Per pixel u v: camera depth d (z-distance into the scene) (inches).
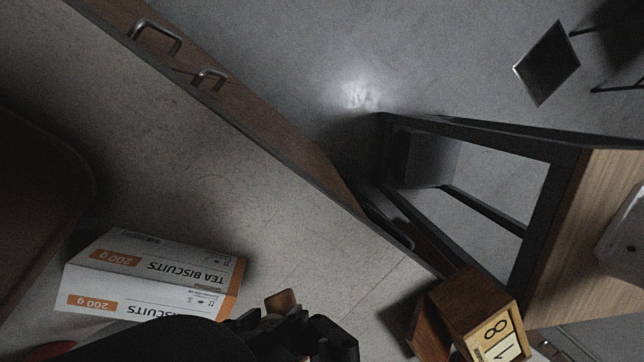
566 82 53.09
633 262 15.74
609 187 15.26
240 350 2.94
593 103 56.38
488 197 59.41
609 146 16.14
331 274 12.96
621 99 57.62
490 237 64.06
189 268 9.66
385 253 13.22
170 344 2.45
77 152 8.13
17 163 8.46
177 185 9.90
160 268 9.08
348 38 41.65
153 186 9.73
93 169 9.11
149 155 9.33
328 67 42.53
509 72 49.64
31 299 10.24
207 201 10.35
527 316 18.11
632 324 64.10
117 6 16.26
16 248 9.35
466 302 12.89
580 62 52.14
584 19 49.08
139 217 10.01
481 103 50.69
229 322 6.16
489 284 13.10
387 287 14.08
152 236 10.32
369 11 40.92
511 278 19.21
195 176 9.92
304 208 11.37
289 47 40.33
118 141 8.97
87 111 8.48
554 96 53.66
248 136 9.83
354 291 13.68
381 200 53.64
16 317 10.37
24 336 10.72
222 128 9.53
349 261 12.91
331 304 13.65
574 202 15.08
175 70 13.63
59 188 8.97
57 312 10.65
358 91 44.90
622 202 15.98
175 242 10.58
